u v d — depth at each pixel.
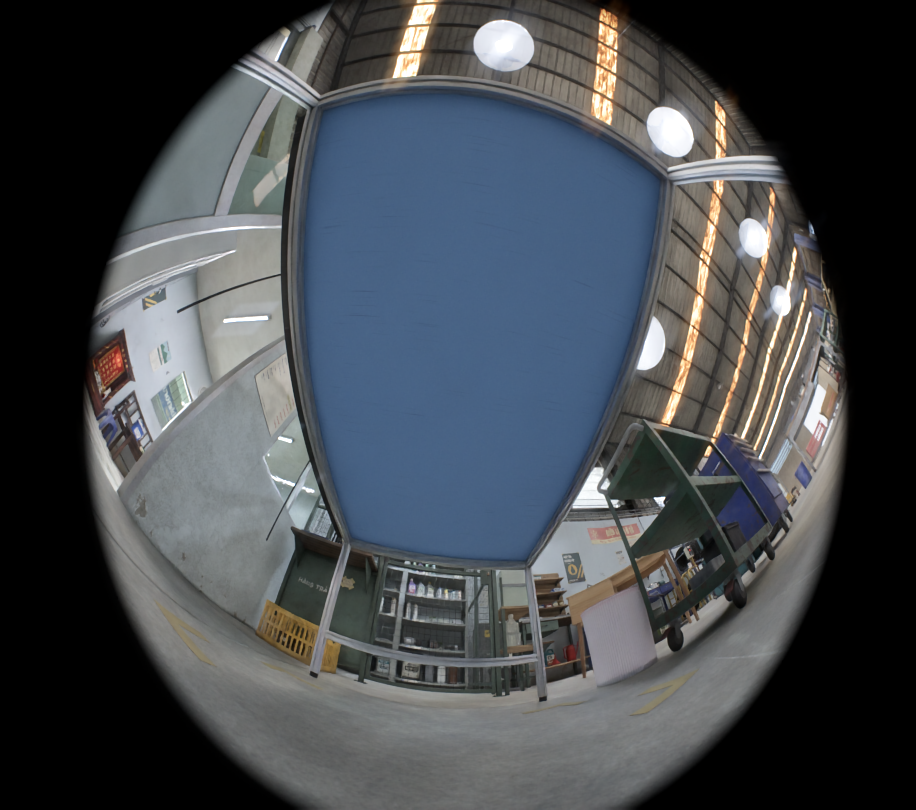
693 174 0.185
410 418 0.674
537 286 0.495
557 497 0.842
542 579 3.291
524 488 0.812
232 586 0.786
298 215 0.356
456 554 1.049
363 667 1.044
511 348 0.572
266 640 0.693
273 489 1.451
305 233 0.408
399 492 0.830
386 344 0.568
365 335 0.554
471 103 0.270
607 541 4.157
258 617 0.961
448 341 0.566
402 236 0.441
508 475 0.780
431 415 0.668
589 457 0.711
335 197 0.374
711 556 0.517
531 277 0.486
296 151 0.269
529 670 1.854
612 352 0.563
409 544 1.015
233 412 0.981
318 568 1.564
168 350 1.398
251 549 1.084
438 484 0.803
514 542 0.995
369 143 0.313
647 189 0.325
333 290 0.492
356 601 1.459
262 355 1.214
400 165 0.353
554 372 0.600
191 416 0.618
